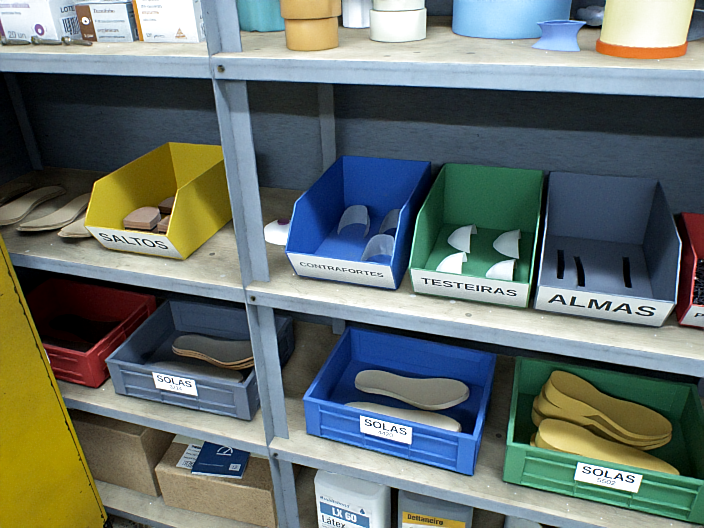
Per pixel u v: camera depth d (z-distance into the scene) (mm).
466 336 1030
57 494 1439
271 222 1344
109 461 1758
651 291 1064
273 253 1263
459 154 1427
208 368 1557
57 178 1720
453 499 1247
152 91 1618
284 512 1522
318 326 1769
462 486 1243
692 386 1310
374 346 1553
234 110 996
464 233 1228
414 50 899
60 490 1447
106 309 1823
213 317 1686
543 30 868
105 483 1825
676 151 1267
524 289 986
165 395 1481
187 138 1657
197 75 948
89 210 1242
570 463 1167
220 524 1683
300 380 1558
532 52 851
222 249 1288
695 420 1252
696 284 1025
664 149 1273
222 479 1626
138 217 1324
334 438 1356
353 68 860
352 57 867
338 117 1480
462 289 1043
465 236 1220
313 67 879
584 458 1146
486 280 993
